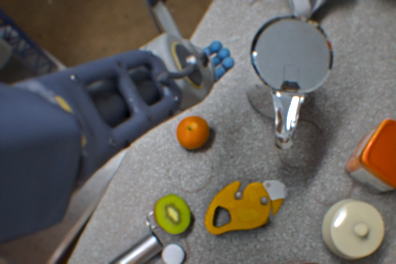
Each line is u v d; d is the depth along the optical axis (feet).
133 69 1.291
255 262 2.546
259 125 2.584
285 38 2.053
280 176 2.575
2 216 0.737
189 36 5.620
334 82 2.615
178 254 2.491
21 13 5.542
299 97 2.079
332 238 2.346
